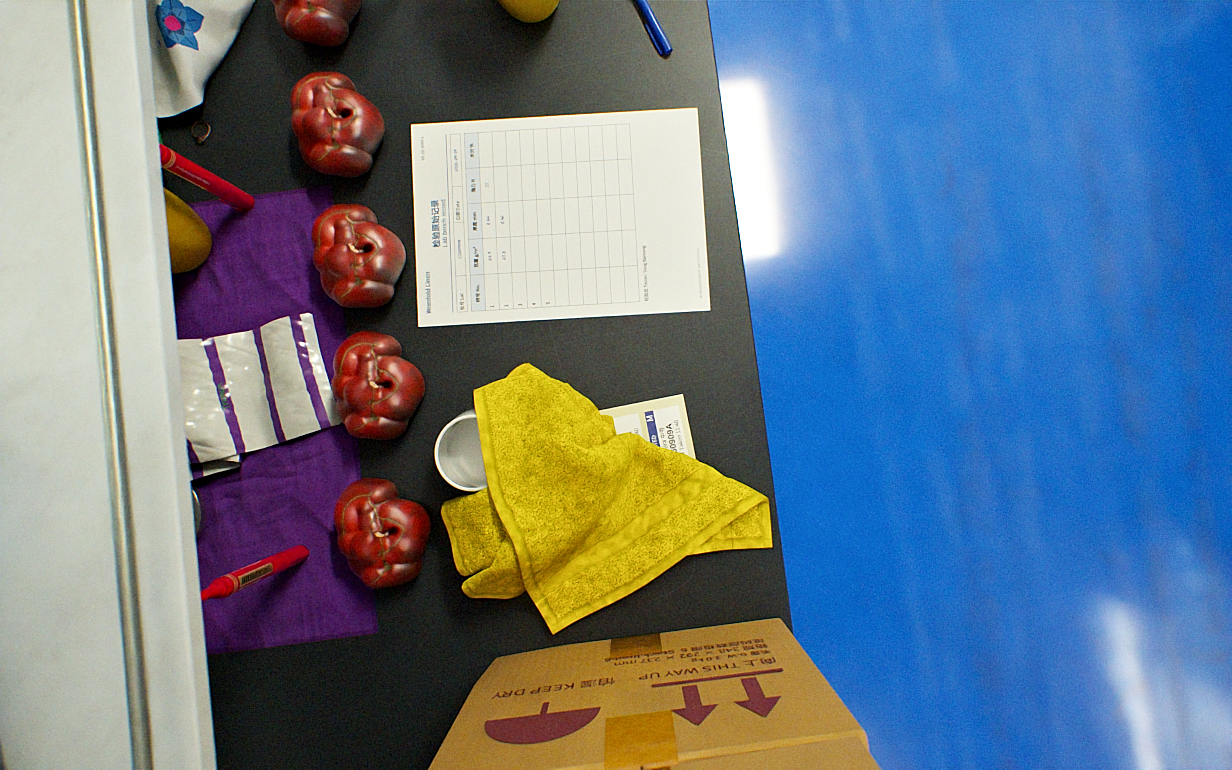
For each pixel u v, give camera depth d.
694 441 0.667
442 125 0.683
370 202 0.680
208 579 0.662
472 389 0.670
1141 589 1.493
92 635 0.350
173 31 0.640
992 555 1.498
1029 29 1.554
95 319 0.326
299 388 0.656
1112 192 1.536
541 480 0.581
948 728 1.481
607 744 0.445
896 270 1.530
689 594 0.660
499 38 0.687
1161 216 1.532
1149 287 1.525
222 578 0.532
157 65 0.679
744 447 0.666
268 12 0.690
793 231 1.535
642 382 0.670
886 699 1.485
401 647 0.659
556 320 0.673
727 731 0.444
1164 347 1.518
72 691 0.349
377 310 0.675
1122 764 1.476
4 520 0.353
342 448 0.667
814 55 1.554
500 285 0.675
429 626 0.660
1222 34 1.552
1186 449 1.507
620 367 0.671
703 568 0.661
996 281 1.527
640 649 0.612
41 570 0.352
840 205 1.537
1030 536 1.500
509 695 0.545
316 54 0.687
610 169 0.680
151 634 0.350
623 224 0.677
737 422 0.668
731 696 0.494
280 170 0.682
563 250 0.676
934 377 1.518
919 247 1.532
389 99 0.685
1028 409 1.513
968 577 1.496
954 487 1.506
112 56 0.364
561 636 0.659
